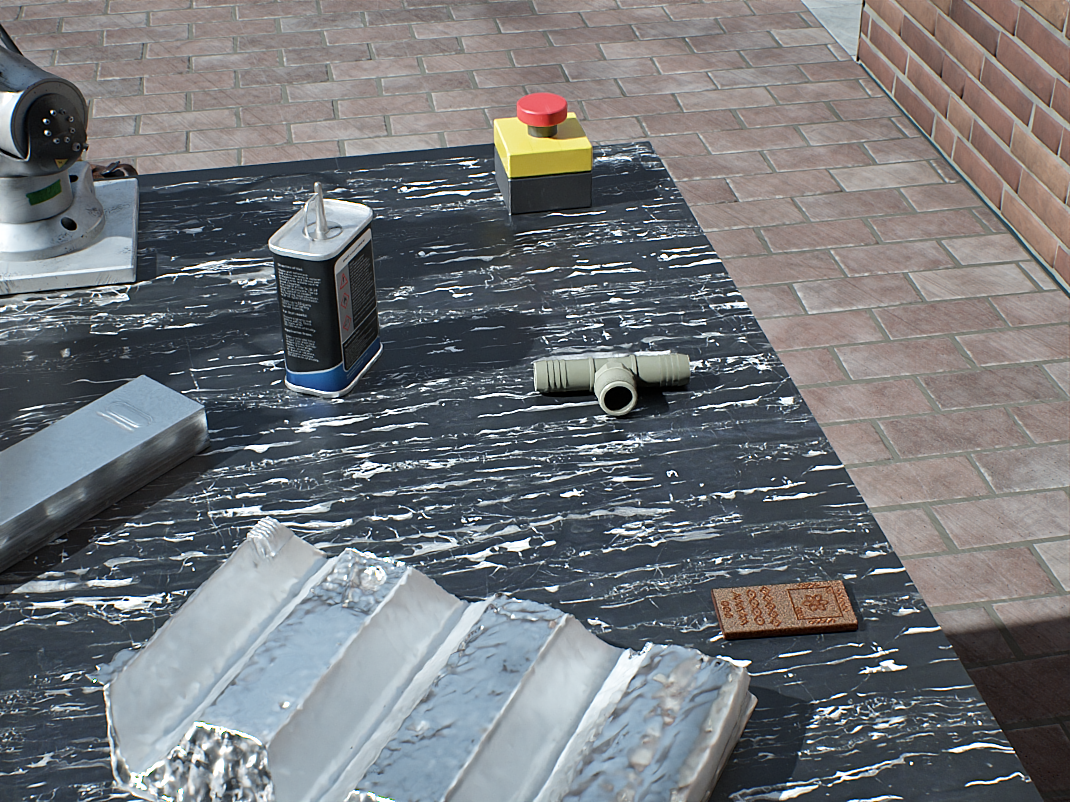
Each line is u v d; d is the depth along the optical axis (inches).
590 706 31.09
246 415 40.44
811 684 32.12
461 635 32.03
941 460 88.71
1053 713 72.37
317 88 134.15
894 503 85.57
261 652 30.76
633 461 38.58
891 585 34.64
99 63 139.50
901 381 95.51
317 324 39.87
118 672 30.33
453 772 28.08
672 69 136.59
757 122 127.27
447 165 52.56
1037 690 73.59
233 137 126.06
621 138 125.03
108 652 33.16
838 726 31.14
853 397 94.14
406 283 46.01
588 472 38.23
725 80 134.40
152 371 42.22
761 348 42.82
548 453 38.90
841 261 107.87
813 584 34.36
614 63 137.80
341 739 30.18
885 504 85.51
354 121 128.25
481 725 29.01
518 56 139.46
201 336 43.68
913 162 120.72
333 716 30.19
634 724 28.98
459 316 44.41
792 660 32.71
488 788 28.58
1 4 152.26
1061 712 72.41
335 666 30.49
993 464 88.29
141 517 36.97
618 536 36.17
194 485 37.98
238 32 145.31
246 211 49.95
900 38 127.90
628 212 49.58
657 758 28.45
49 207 46.47
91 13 149.92
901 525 83.96
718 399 40.79
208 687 31.77
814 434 39.43
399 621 32.20
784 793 29.73
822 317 101.85
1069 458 88.67
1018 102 107.95
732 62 137.74
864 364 97.15
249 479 38.15
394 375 41.92
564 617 31.49
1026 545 82.50
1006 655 75.58
